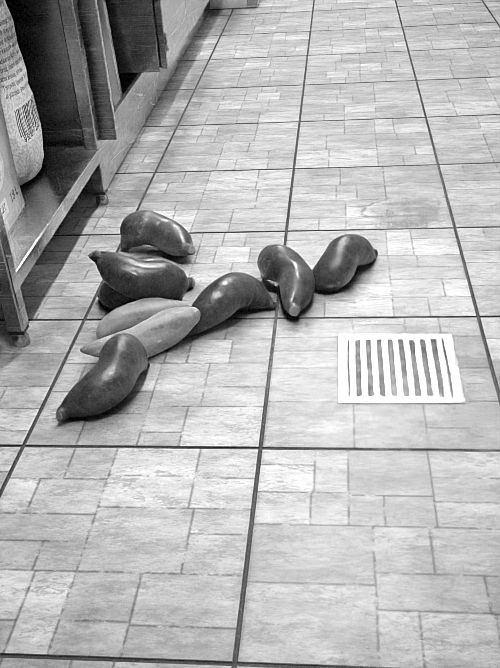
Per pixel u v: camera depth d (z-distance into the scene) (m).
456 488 1.042
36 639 0.893
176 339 1.329
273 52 2.862
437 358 1.279
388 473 1.073
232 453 1.125
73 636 0.893
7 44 1.520
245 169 1.982
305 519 1.014
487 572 0.929
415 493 1.039
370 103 2.333
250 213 1.770
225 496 1.057
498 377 1.229
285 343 1.342
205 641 0.877
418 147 2.027
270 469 1.094
